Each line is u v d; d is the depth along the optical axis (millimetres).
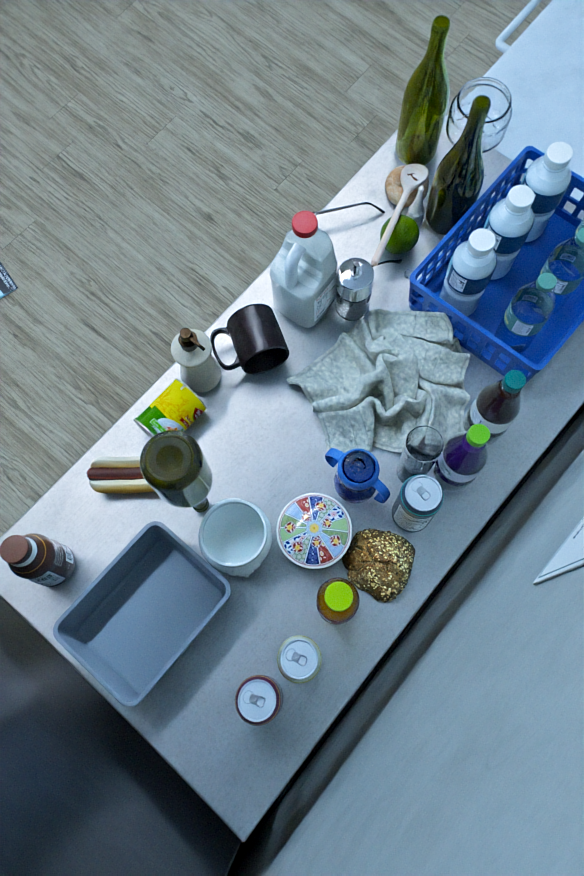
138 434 1287
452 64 2638
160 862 879
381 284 1369
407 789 645
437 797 540
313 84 2628
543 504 1264
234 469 1263
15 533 1237
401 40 2675
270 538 1157
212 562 1143
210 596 1194
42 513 1247
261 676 1055
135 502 1249
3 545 1057
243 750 1127
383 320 1338
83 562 1220
